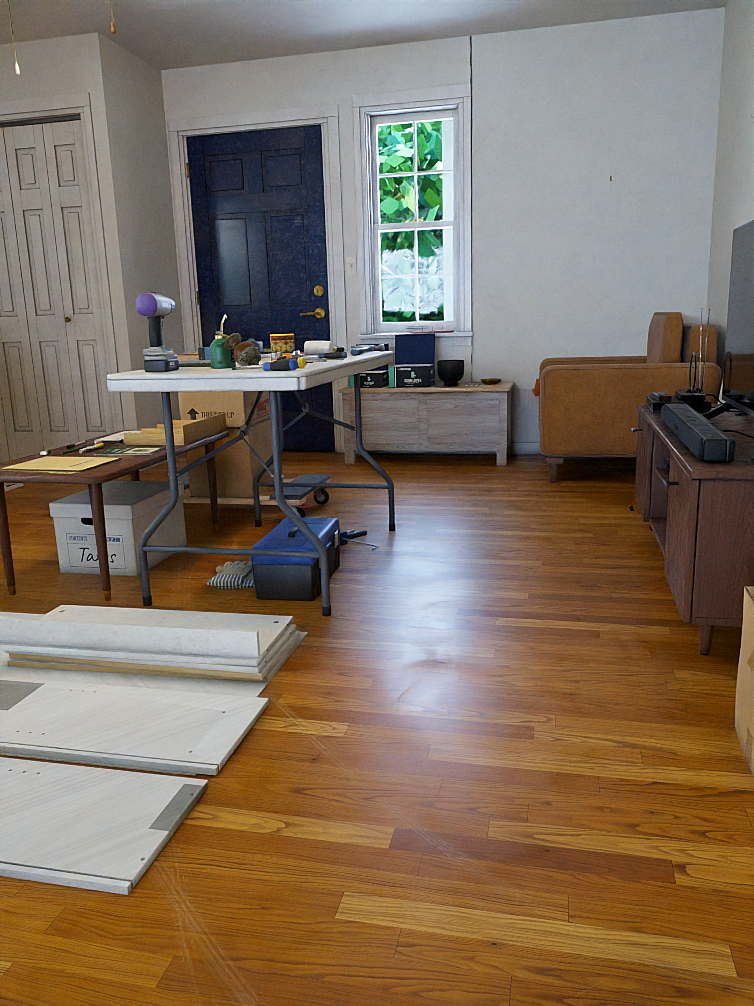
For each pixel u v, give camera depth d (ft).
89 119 14.502
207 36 14.547
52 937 3.832
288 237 16.607
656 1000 3.376
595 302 15.520
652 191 14.847
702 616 6.407
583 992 3.427
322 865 4.276
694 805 4.688
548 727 5.620
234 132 16.377
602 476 14.033
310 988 3.492
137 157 15.571
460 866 4.234
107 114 14.521
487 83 15.063
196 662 6.471
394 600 8.233
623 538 10.196
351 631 7.455
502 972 3.544
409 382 15.556
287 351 9.575
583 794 4.829
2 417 16.500
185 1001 3.446
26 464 8.629
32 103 14.678
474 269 15.893
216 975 3.578
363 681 6.422
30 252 15.541
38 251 15.473
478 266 15.863
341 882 4.142
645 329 15.426
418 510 12.007
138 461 8.720
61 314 15.656
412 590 8.515
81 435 16.174
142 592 8.300
